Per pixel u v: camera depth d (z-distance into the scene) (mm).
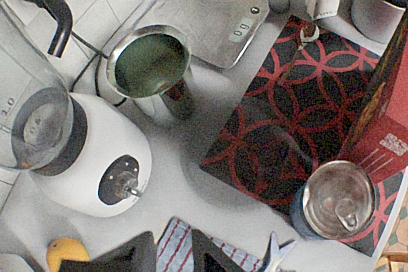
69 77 514
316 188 297
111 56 376
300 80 467
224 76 490
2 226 449
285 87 466
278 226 392
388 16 398
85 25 486
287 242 382
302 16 516
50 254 351
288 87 465
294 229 387
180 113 423
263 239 389
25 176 480
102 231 424
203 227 407
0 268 318
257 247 386
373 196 282
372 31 455
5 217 455
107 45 558
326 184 297
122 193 342
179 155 451
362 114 353
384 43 466
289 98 458
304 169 415
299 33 501
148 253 120
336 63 469
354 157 311
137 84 454
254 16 507
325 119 437
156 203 429
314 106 447
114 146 340
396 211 366
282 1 492
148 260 118
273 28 513
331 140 423
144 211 427
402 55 228
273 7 516
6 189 463
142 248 119
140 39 393
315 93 455
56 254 350
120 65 392
